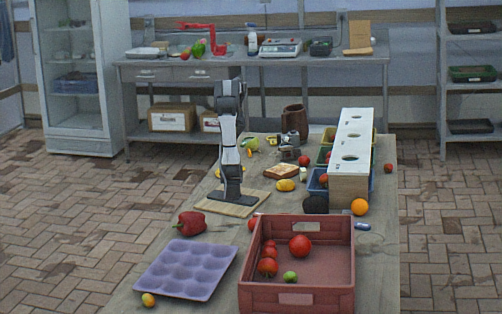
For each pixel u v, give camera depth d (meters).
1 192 4.220
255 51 4.492
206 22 5.146
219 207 2.060
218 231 1.897
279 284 1.360
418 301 2.545
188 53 4.458
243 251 1.752
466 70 4.216
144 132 4.817
